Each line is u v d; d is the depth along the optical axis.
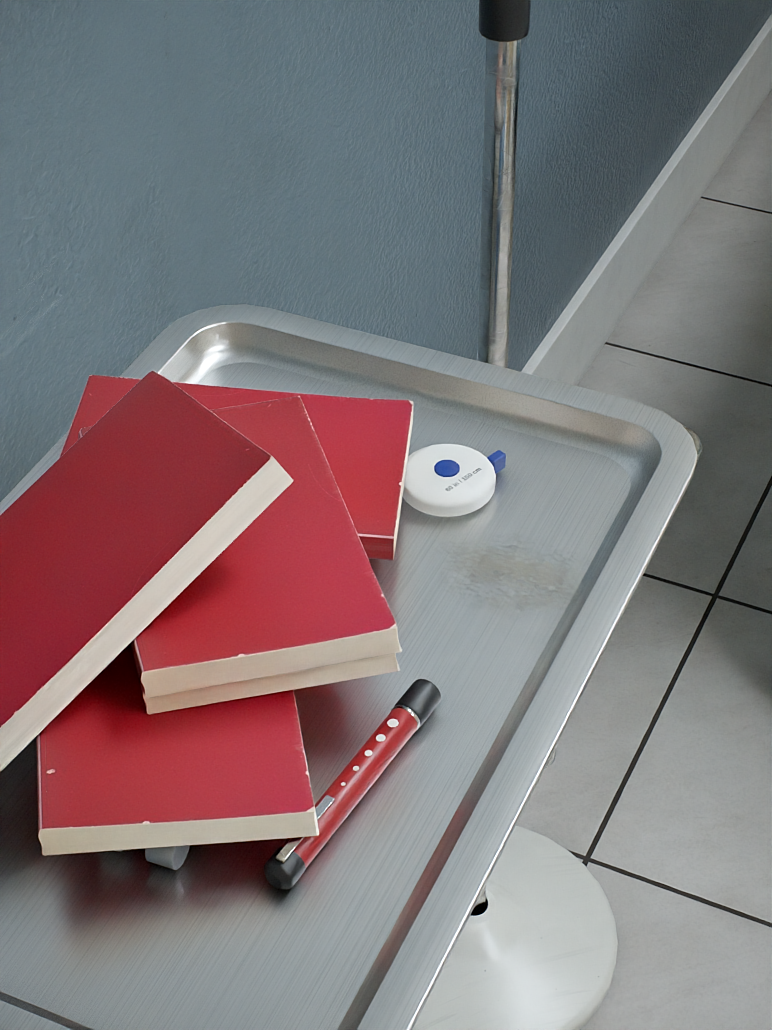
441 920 0.733
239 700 0.804
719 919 1.776
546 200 2.132
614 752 1.942
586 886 1.777
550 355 2.280
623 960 1.741
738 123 2.909
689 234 2.726
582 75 2.125
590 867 1.826
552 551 0.929
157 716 0.791
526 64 1.933
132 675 0.809
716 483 2.282
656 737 1.958
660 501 0.930
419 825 0.793
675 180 2.628
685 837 1.854
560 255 2.248
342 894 0.766
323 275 1.595
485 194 1.203
